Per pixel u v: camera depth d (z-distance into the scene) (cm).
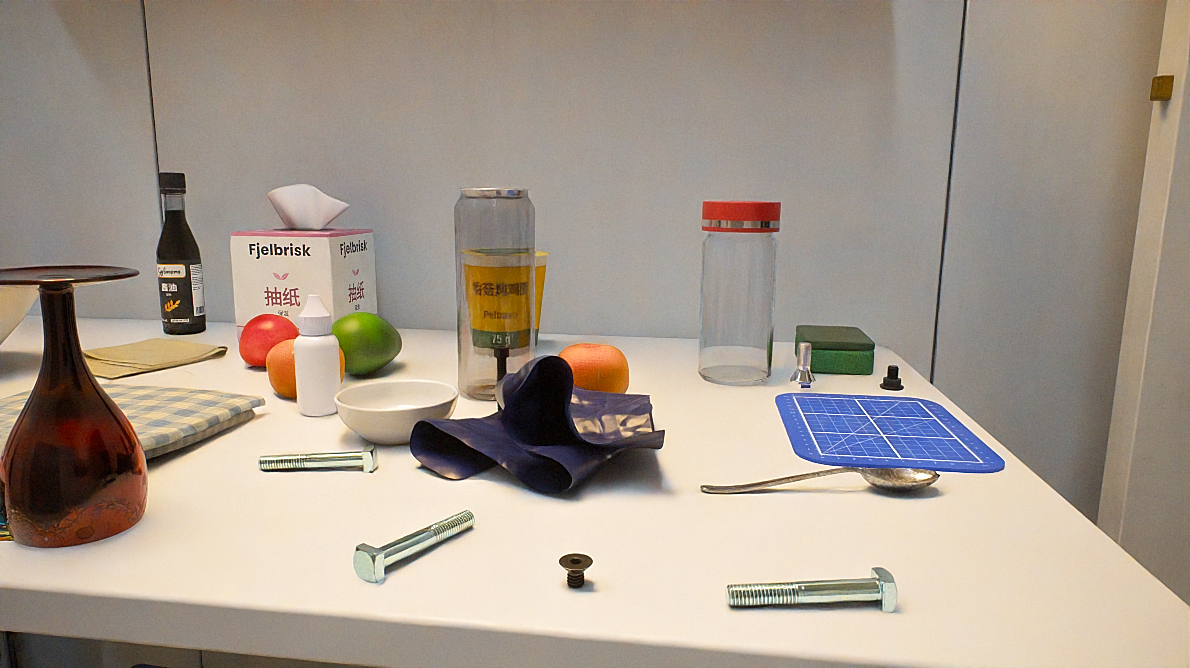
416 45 93.0
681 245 92.8
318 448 53.2
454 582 35.3
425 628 32.3
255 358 74.5
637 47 89.5
